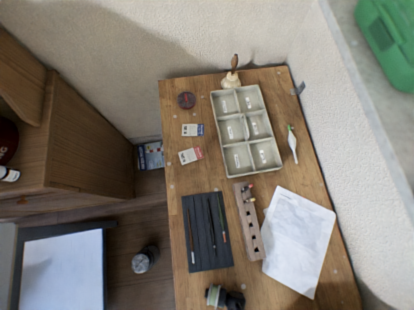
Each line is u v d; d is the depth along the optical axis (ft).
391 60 0.932
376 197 1.723
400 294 1.621
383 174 1.626
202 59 2.768
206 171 2.369
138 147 5.061
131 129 4.493
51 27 2.046
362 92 0.983
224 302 1.816
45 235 2.555
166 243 4.530
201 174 2.358
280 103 2.653
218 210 2.228
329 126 2.203
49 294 3.565
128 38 2.293
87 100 3.271
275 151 2.394
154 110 3.862
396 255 1.609
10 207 3.094
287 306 1.970
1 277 1.905
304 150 2.458
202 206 2.239
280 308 1.964
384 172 1.615
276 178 2.351
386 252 1.698
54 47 2.267
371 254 1.862
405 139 0.887
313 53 2.307
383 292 1.785
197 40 2.454
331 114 2.145
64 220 4.659
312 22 2.250
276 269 2.064
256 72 2.799
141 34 2.268
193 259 2.053
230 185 2.322
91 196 3.171
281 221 2.202
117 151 4.123
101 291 3.585
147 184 4.926
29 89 2.149
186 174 2.357
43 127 2.238
